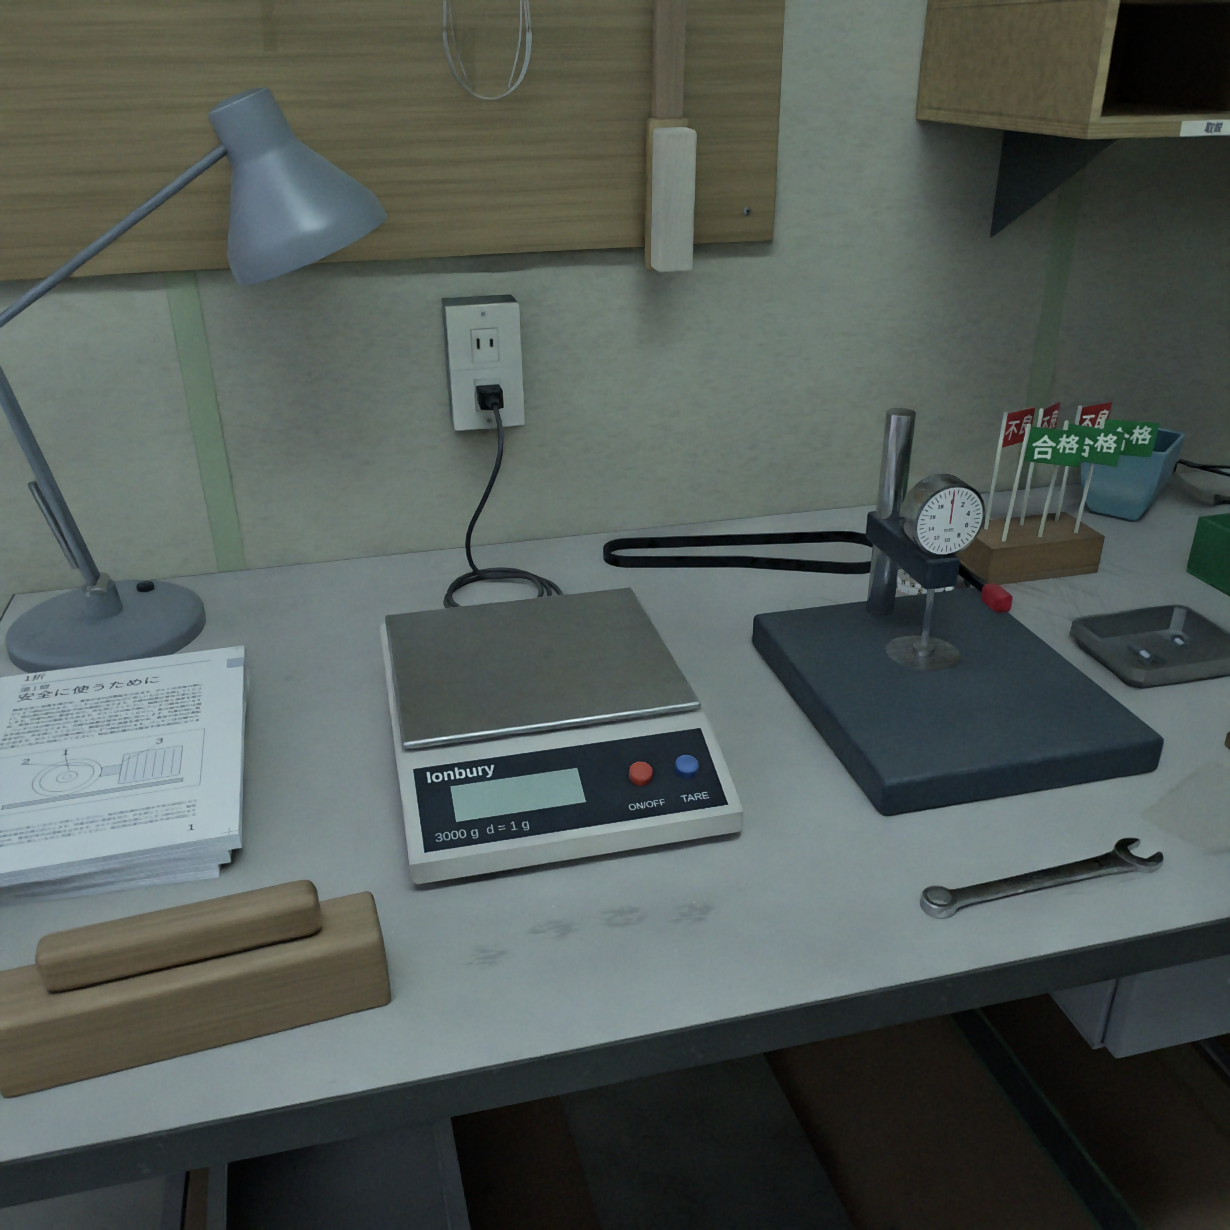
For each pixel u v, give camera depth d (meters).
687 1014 0.620
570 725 0.777
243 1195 1.225
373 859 0.742
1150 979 0.753
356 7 0.952
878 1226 1.188
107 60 0.927
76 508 1.096
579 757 0.762
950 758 0.785
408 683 0.824
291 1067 0.591
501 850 0.708
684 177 1.015
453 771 0.747
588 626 0.901
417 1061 0.593
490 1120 1.312
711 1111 1.273
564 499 1.214
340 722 0.893
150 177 0.972
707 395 1.200
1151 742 0.804
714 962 0.655
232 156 0.873
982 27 0.991
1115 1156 1.259
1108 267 1.245
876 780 0.775
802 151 1.110
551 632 0.892
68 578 1.125
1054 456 1.055
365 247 1.039
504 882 0.720
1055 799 0.792
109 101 0.940
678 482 1.237
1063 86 0.894
